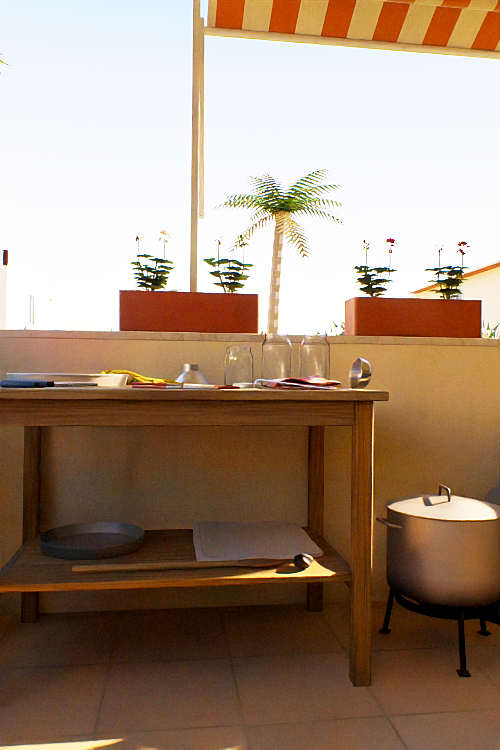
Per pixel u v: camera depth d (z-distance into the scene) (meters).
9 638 1.815
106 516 2.039
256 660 1.693
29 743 1.302
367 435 1.561
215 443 2.087
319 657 1.716
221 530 1.951
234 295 2.114
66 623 1.929
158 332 2.062
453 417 2.196
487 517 1.659
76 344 2.030
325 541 1.955
